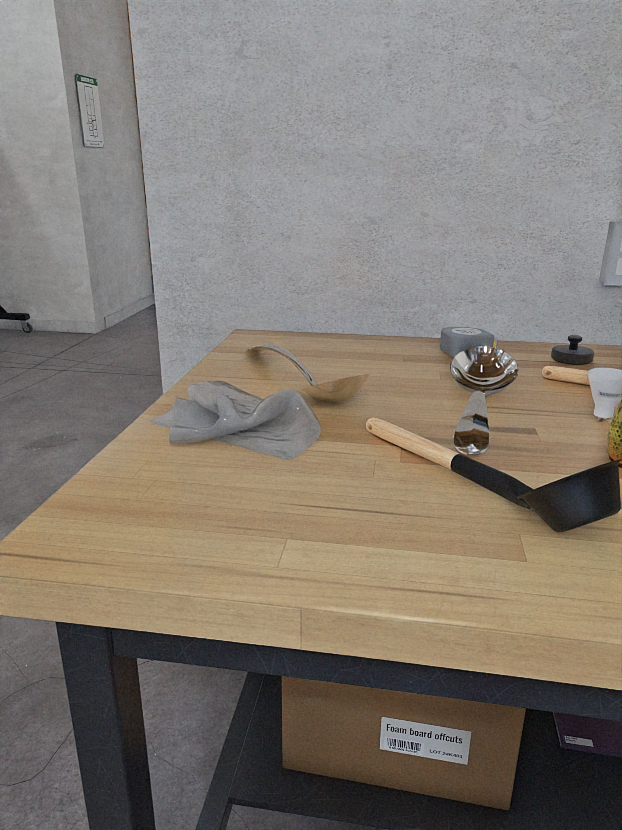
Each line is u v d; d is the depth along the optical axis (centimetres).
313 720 106.1
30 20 405.1
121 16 487.5
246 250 125.5
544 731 119.5
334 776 109.8
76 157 434.7
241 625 47.9
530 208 114.6
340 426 77.8
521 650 44.6
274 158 118.4
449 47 107.5
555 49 105.3
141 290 551.8
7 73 419.1
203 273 128.7
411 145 113.9
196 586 48.4
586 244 115.3
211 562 51.3
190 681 158.6
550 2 103.2
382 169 116.1
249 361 103.0
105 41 465.3
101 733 60.5
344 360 103.7
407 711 101.4
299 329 129.7
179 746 141.2
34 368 395.9
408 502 60.4
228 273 127.8
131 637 56.2
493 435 75.4
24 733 144.6
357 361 103.2
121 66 491.7
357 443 73.1
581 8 102.8
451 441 73.7
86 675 58.0
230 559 51.7
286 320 129.5
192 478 64.8
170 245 127.7
